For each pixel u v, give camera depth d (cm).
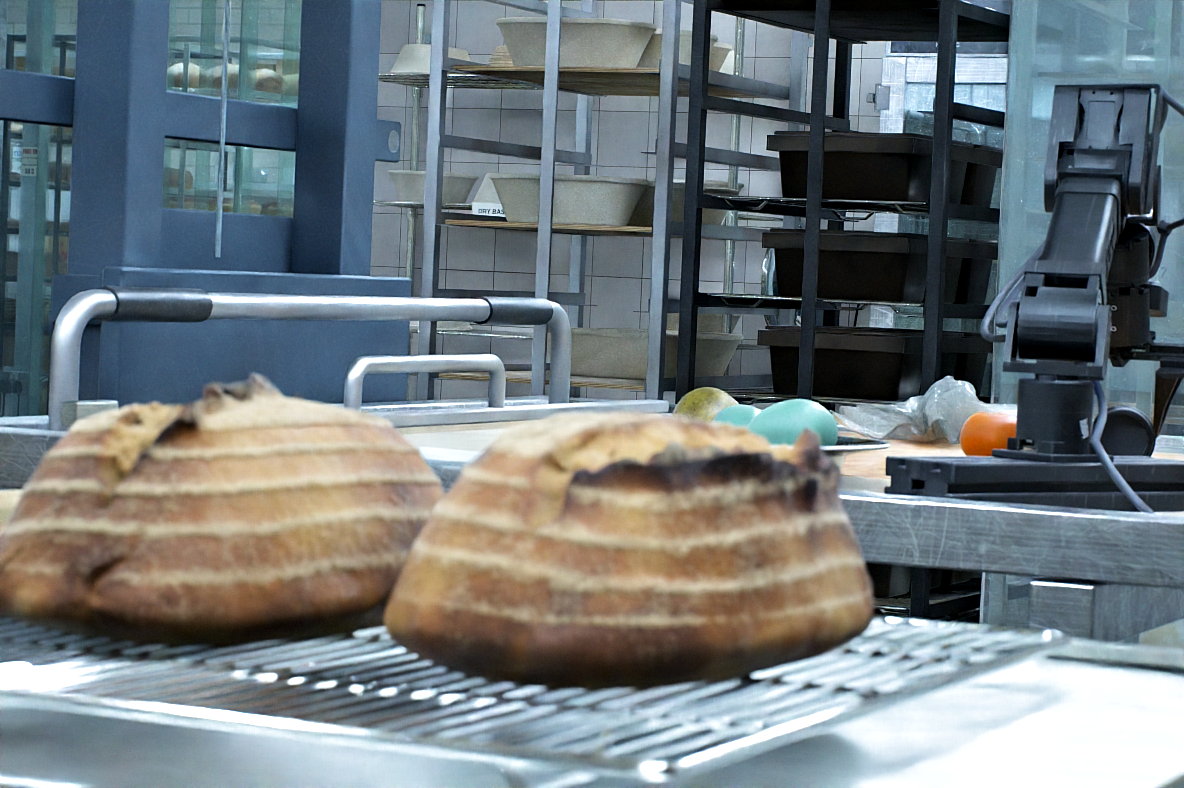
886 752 109.5
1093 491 240.9
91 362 303.0
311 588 114.9
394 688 108.3
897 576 503.0
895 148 495.6
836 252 502.8
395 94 853.5
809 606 110.9
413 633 106.3
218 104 328.5
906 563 224.1
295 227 343.5
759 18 511.7
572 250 581.1
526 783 94.9
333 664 126.8
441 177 524.4
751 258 808.0
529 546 104.9
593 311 828.2
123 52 300.7
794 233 505.9
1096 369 239.7
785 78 803.0
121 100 300.9
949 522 222.6
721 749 95.4
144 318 282.0
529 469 106.5
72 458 114.7
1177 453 340.2
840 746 110.5
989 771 106.3
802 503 113.4
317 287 330.4
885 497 225.1
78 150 303.2
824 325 557.3
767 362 806.6
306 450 118.5
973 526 221.8
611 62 517.2
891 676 131.0
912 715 119.3
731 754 95.8
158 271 301.8
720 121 811.2
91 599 111.7
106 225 302.0
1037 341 242.1
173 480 113.3
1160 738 116.1
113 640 115.3
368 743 95.8
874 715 118.9
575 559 104.4
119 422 115.7
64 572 112.2
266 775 98.8
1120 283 290.4
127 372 297.7
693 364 502.5
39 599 112.2
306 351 329.0
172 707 99.1
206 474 114.0
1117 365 294.1
